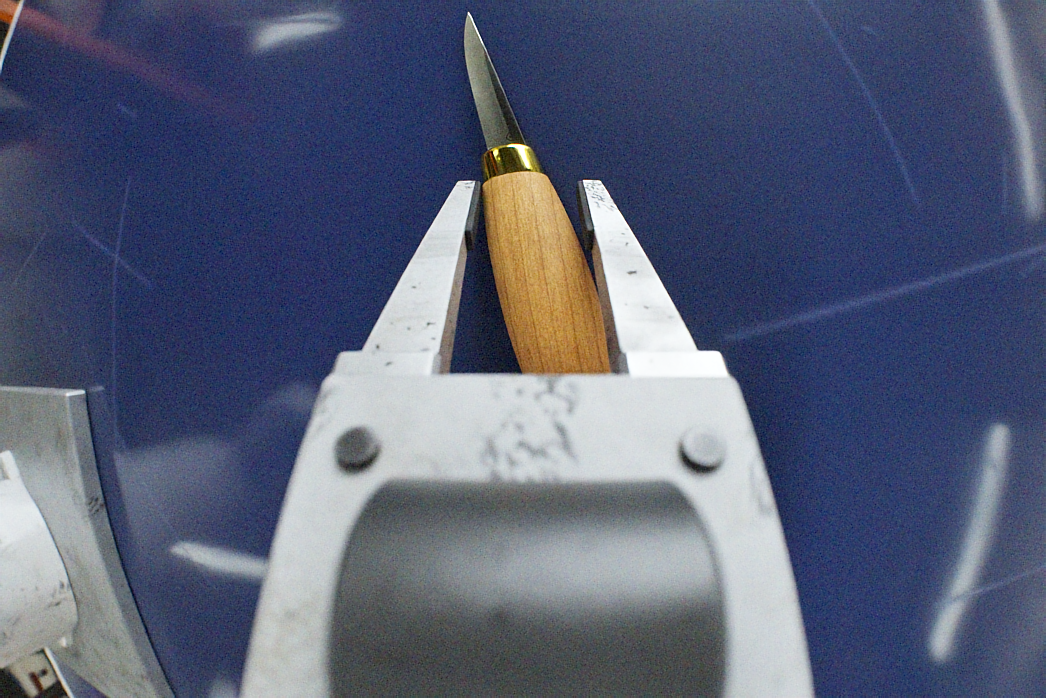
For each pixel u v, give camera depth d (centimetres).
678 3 13.2
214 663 21.2
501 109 14.2
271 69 16.0
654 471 5.3
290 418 17.6
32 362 21.6
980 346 12.6
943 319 12.9
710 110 13.7
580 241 15.0
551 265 13.0
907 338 13.3
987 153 11.4
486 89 14.3
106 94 18.0
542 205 13.2
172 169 17.5
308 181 16.3
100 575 20.3
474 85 14.4
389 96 15.4
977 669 13.6
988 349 12.6
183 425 18.9
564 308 12.9
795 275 13.9
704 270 14.5
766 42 12.8
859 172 12.9
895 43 11.6
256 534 18.8
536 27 14.2
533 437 5.7
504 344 15.8
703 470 5.2
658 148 14.2
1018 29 9.5
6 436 21.4
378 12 15.0
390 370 8.2
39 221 20.2
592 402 6.0
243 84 16.3
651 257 14.7
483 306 15.8
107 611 20.8
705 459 5.2
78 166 18.9
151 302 18.5
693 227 14.3
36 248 20.4
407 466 5.4
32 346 21.4
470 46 14.4
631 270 10.4
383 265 16.2
